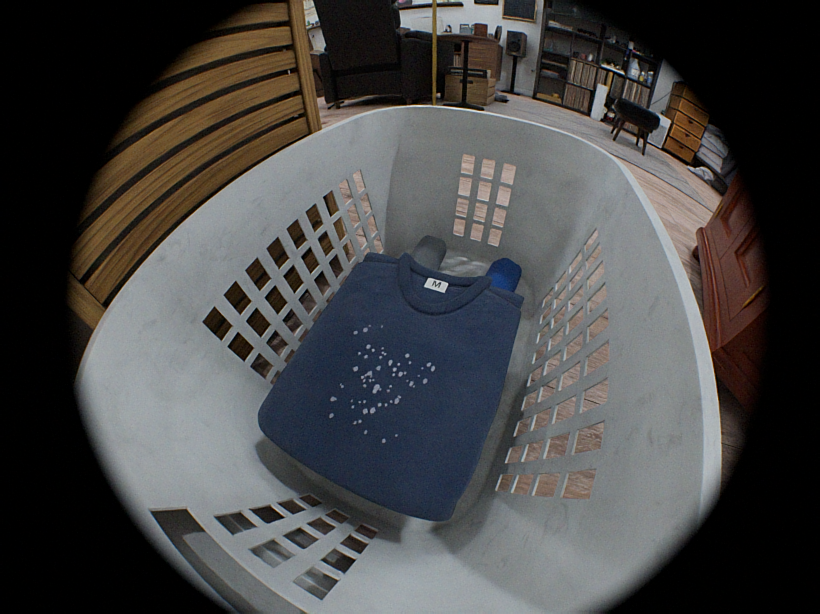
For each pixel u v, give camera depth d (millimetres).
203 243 172
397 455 189
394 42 1040
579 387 189
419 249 433
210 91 139
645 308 135
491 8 1694
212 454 164
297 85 230
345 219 348
